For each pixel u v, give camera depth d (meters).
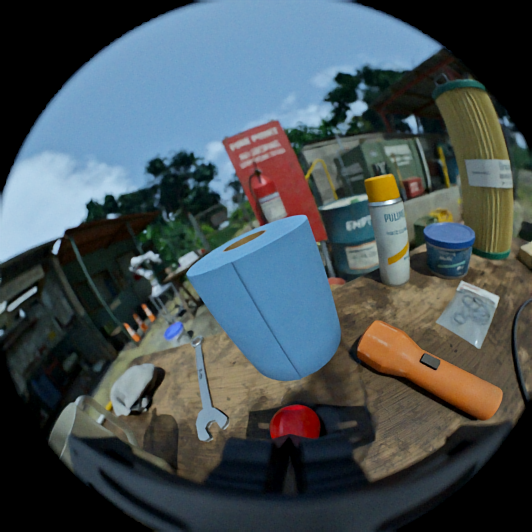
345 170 2.019
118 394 0.201
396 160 1.472
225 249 0.216
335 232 1.262
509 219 0.089
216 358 0.304
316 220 1.320
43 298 1.491
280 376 0.204
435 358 0.100
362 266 1.259
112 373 1.760
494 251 0.142
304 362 0.191
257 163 1.107
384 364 0.135
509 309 0.074
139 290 5.315
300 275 0.157
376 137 2.174
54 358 1.358
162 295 5.226
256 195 1.094
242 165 1.103
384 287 0.287
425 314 0.187
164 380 0.281
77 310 1.735
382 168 1.505
